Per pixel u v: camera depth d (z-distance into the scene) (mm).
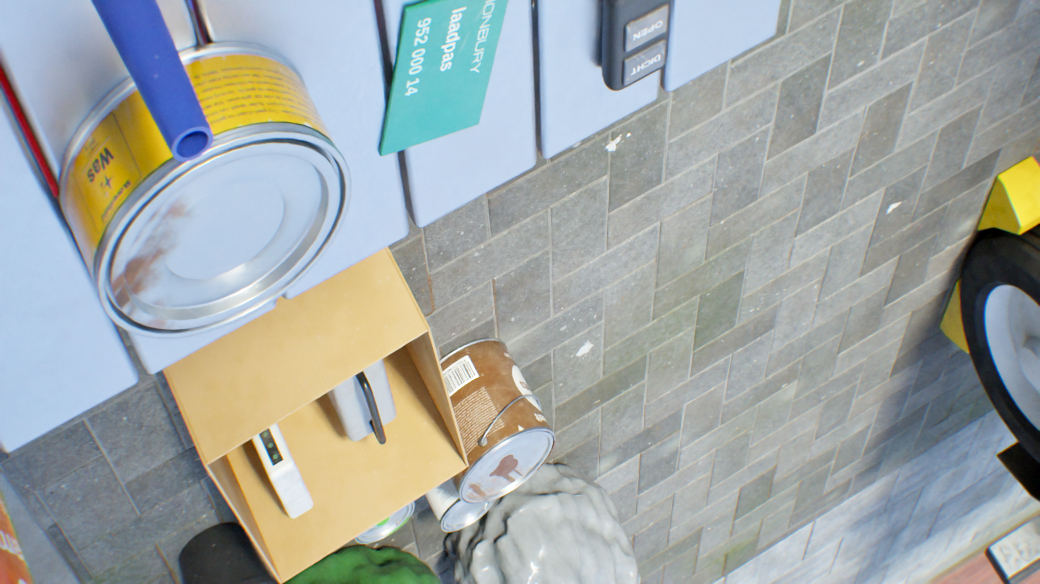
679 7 782
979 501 5386
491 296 2519
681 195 2607
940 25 2648
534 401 2593
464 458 2342
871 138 2832
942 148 3029
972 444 4782
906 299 3540
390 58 695
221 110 607
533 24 741
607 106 814
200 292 671
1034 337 3412
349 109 702
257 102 616
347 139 717
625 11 731
